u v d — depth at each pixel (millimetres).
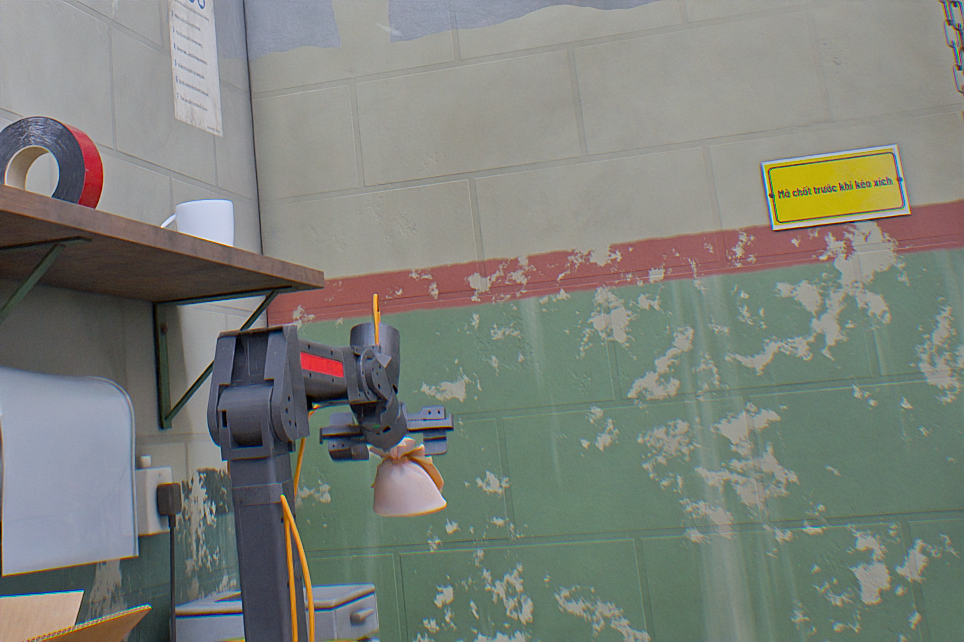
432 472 1965
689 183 2480
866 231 2371
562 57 2605
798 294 2382
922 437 2273
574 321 2488
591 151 2548
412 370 2559
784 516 2310
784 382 2357
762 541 2312
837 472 2300
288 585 1478
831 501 2293
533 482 2448
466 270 2570
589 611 2371
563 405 2461
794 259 2396
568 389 2465
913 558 2237
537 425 2468
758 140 2460
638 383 2430
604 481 2411
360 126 2699
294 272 2111
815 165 2416
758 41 2499
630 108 2544
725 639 2296
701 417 2385
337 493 2551
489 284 2551
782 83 2470
